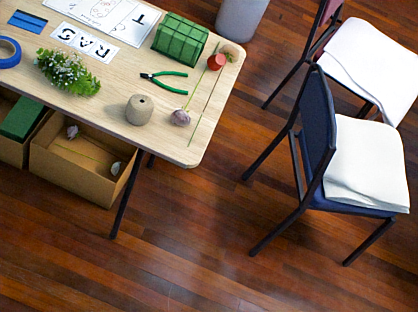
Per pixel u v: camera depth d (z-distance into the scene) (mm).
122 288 1968
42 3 1660
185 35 1652
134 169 1837
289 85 2972
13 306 1811
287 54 3138
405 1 3981
